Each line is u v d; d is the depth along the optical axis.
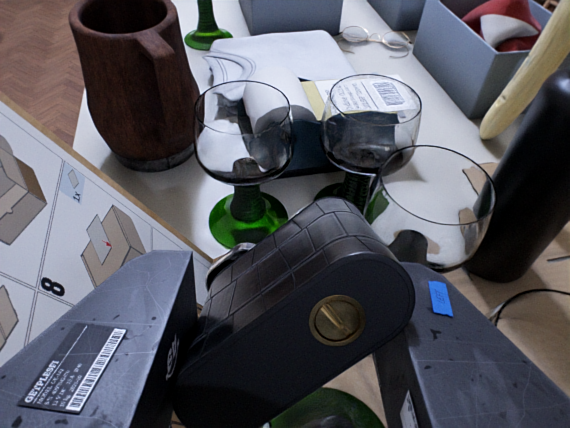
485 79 0.553
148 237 0.322
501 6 0.573
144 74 0.412
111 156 0.526
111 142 0.468
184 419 0.091
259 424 0.092
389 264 0.083
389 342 0.096
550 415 0.070
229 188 0.493
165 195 0.483
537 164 0.307
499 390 0.074
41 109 1.851
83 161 0.289
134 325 0.084
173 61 0.377
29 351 0.077
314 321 0.088
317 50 0.655
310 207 0.131
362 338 0.087
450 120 0.599
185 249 0.369
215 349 0.087
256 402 0.090
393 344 0.093
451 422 0.068
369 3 0.872
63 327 0.083
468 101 0.595
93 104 0.445
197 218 0.460
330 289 0.084
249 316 0.089
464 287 0.406
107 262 0.263
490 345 0.084
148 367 0.075
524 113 0.616
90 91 0.437
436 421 0.068
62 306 0.214
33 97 1.913
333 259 0.084
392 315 0.085
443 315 0.091
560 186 0.305
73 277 0.231
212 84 0.645
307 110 0.451
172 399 0.090
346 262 0.082
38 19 2.470
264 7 0.703
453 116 0.606
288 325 0.086
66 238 0.240
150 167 0.497
